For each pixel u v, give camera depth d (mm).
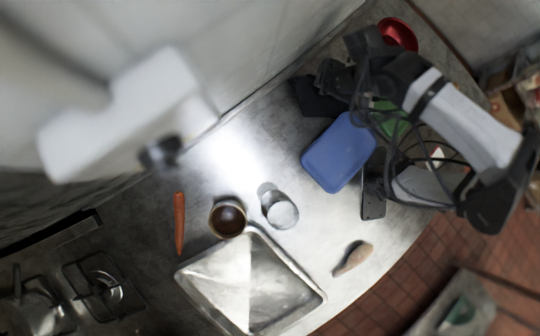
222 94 372
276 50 378
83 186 278
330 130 489
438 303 543
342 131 489
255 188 493
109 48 124
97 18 103
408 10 736
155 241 419
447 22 1618
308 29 417
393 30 678
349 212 453
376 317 681
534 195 747
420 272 810
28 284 281
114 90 138
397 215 432
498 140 153
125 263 391
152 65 147
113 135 125
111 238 424
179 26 155
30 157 139
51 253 363
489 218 129
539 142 116
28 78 70
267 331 279
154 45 152
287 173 510
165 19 140
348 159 458
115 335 254
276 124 568
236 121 572
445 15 1608
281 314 316
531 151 116
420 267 832
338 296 333
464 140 195
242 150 538
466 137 191
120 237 414
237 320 309
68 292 304
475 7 1308
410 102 274
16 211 183
